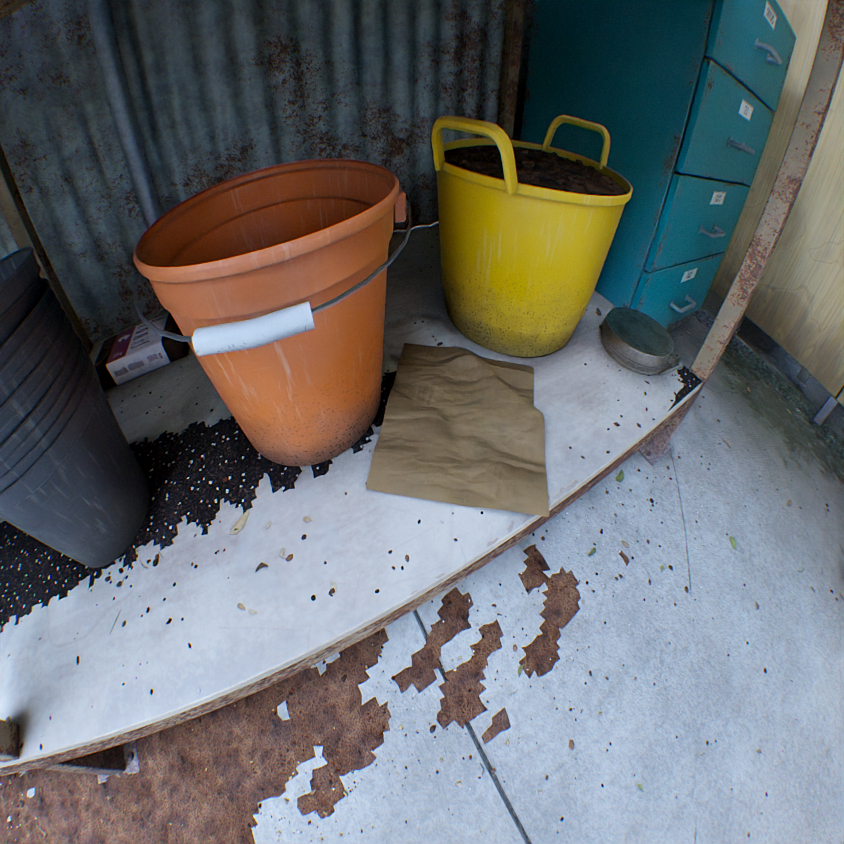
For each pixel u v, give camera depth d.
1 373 0.161
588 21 0.525
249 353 0.277
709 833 0.265
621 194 0.402
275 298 0.244
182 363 0.545
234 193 0.379
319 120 0.703
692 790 0.309
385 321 0.609
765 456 0.671
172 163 0.586
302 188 0.414
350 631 0.307
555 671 0.441
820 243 0.606
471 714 0.411
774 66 0.433
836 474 0.621
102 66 0.370
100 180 0.518
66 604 0.279
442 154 0.406
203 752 0.350
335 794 0.343
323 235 0.230
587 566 0.539
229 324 0.218
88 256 0.584
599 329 0.612
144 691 0.245
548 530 0.583
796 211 0.643
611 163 0.637
